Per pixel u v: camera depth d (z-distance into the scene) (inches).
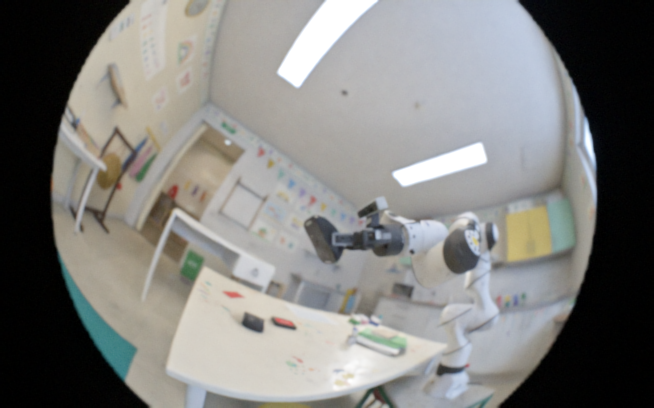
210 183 135.43
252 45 48.27
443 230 14.59
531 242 31.43
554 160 20.47
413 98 49.16
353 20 32.20
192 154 128.01
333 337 21.54
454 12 15.79
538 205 37.45
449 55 29.37
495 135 40.14
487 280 14.99
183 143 77.37
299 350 13.51
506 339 16.59
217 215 82.03
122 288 15.53
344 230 128.26
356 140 78.90
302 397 5.67
